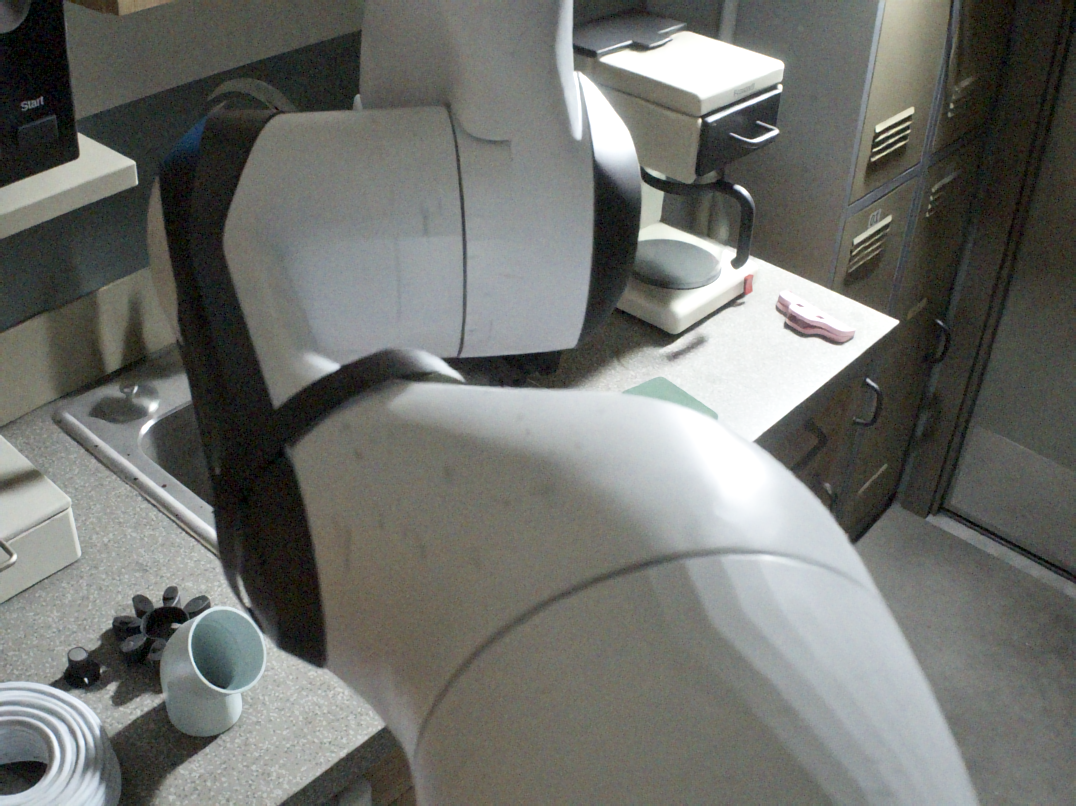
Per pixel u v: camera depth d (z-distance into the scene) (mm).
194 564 1129
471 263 426
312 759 955
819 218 1801
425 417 287
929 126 1914
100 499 1195
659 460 256
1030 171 2194
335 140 425
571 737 204
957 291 2401
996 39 2008
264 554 286
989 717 2204
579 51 1398
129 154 1271
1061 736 2165
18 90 739
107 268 1315
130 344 1378
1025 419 2463
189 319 364
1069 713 2213
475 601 241
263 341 337
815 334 1527
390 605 263
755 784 187
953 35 1840
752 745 193
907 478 2679
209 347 340
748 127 1411
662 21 1496
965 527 2654
